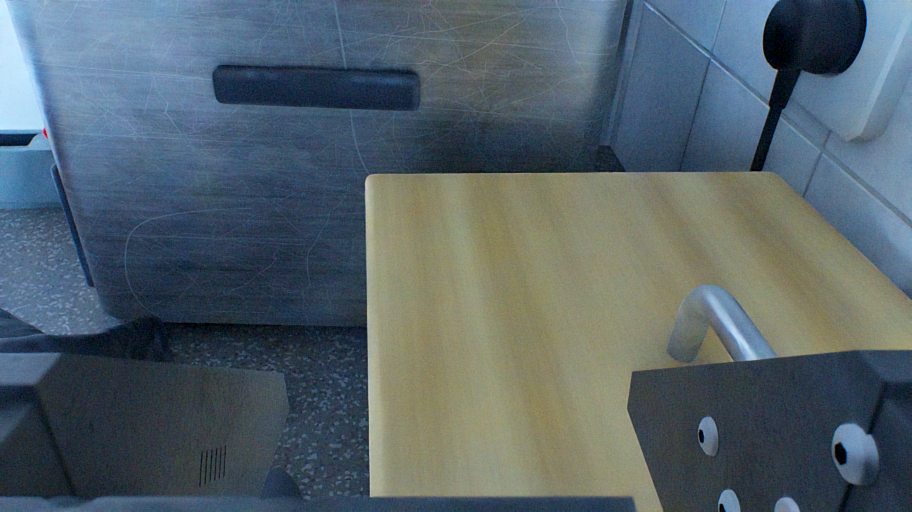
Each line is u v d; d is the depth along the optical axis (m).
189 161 0.356
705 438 0.105
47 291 0.460
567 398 0.202
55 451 0.068
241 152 0.354
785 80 0.332
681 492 0.121
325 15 0.314
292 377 0.406
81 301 0.454
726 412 0.100
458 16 0.316
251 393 0.131
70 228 0.392
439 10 0.314
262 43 0.321
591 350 0.220
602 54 0.330
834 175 0.346
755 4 0.420
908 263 0.297
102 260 0.391
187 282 0.401
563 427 0.193
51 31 0.316
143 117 0.341
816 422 0.075
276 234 0.383
